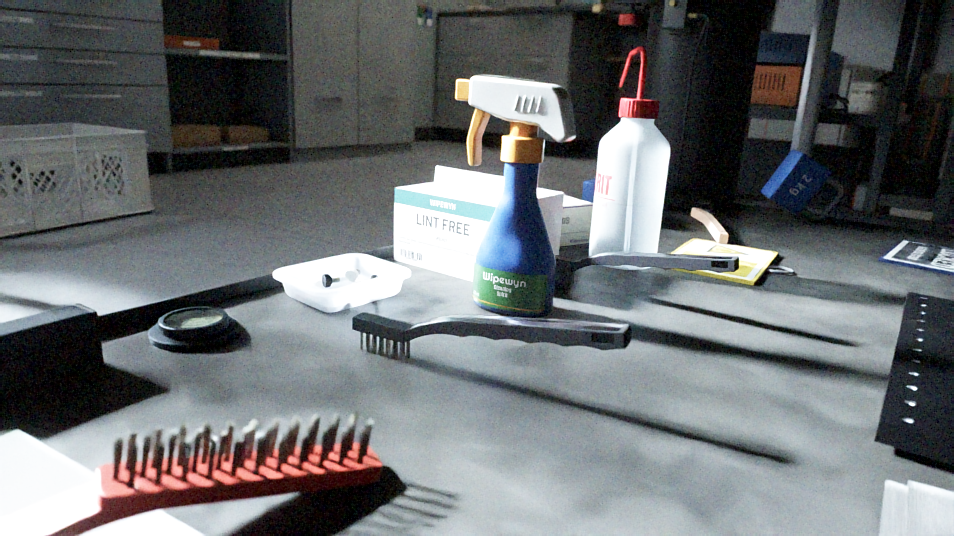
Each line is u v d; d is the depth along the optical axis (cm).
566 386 40.0
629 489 30.0
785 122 318.2
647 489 30.1
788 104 171.4
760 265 68.9
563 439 34.0
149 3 249.4
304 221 198.7
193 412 34.7
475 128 50.3
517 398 38.2
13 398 35.1
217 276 142.4
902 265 73.4
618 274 64.4
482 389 39.1
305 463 28.2
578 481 30.4
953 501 28.7
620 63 379.8
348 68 338.0
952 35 188.2
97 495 23.3
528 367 42.4
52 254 152.4
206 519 26.5
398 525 26.8
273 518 26.8
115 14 240.3
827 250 79.0
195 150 280.3
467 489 29.4
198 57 318.8
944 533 26.5
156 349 42.2
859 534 27.5
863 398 40.2
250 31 320.9
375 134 363.7
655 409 37.6
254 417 34.6
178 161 279.2
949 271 70.4
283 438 26.7
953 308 52.8
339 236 182.6
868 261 74.6
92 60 237.4
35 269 140.9
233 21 327.8
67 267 143.4
